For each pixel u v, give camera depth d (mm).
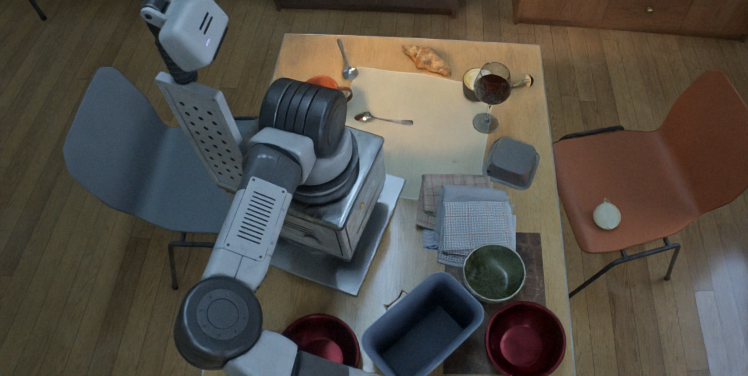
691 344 1748
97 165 1281
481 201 1195
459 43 1543
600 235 1511
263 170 727
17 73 2238
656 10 2538
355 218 977
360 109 1372
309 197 932
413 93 1417
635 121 2342
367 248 1132
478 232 1160
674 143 1684
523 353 1030
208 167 879
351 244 1000
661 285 1881
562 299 1108
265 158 738
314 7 2611
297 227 968
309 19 2576
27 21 2449
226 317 574
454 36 2574
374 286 1097
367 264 1110
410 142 1322
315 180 895
